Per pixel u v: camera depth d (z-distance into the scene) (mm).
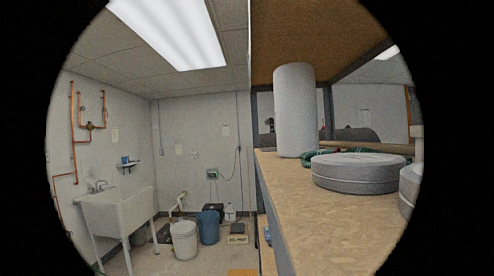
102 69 1508
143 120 2700
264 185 235
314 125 413
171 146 2903
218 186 2853
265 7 333
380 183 134
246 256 1812
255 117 914
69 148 1406
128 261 1373
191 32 1138
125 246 1375
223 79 2184
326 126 879
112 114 2021
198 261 1760
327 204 133
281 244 102
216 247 2014
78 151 1513
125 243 1382
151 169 2853
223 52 1469
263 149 752
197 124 2840
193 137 2857
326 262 69
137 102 2553
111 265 1602
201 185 2882
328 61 618
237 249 1952
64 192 1298
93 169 1690
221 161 2829
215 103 2794
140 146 2589
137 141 2520
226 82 2309
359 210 114
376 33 395
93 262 1451
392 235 76
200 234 2087
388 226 86
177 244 1759
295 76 404
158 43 1226
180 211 2462
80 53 1125
